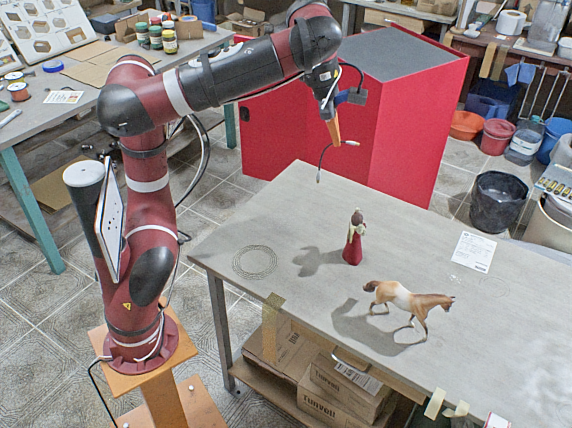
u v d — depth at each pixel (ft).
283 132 8.279
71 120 10.032
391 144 6.768
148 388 4.570
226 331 5.380
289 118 8.045
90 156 9.021
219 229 4.782
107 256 3.052
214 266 4.397
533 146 9.859
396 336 3.845
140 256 3.590
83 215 3.174
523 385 3.534
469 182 9.774
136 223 3.795
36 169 8.674
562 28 9.828
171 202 4.096
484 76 9.493
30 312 7.106
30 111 6.543
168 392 4.810
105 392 6.160
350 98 3.431
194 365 6.479
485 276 4.357
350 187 5.347
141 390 4.527
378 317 3.986
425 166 7.625
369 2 10.990
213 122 10.062
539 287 4.266
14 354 6.560
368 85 6.179
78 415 5.922
